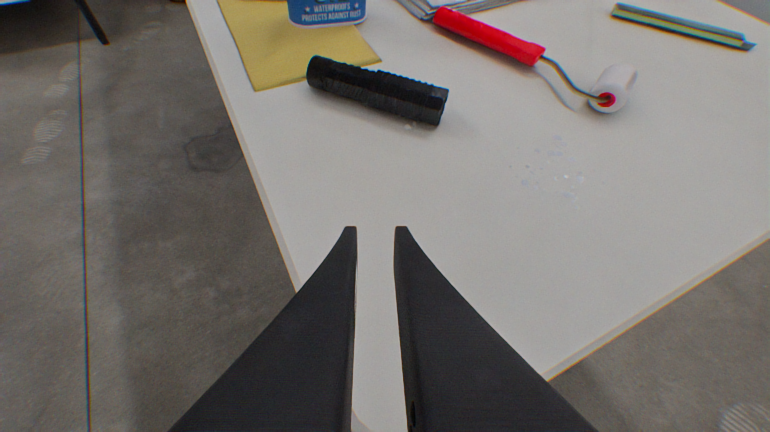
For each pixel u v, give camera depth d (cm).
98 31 162.5
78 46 165.8
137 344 90.1
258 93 36.2
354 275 8.6
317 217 27.6
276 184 29.3
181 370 87.1
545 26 47.5
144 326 92.8
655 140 34.9
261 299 98.6
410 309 7.2
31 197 114.7
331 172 30.4
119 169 123.4
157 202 116.0
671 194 30.8
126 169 123.6
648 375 91.9
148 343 90.4
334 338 6.4
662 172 32.4
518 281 25.2
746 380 92.4
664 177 32.0
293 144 32.1
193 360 88.6
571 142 34.1
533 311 23.9
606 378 90.9
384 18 46.6
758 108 38.9
